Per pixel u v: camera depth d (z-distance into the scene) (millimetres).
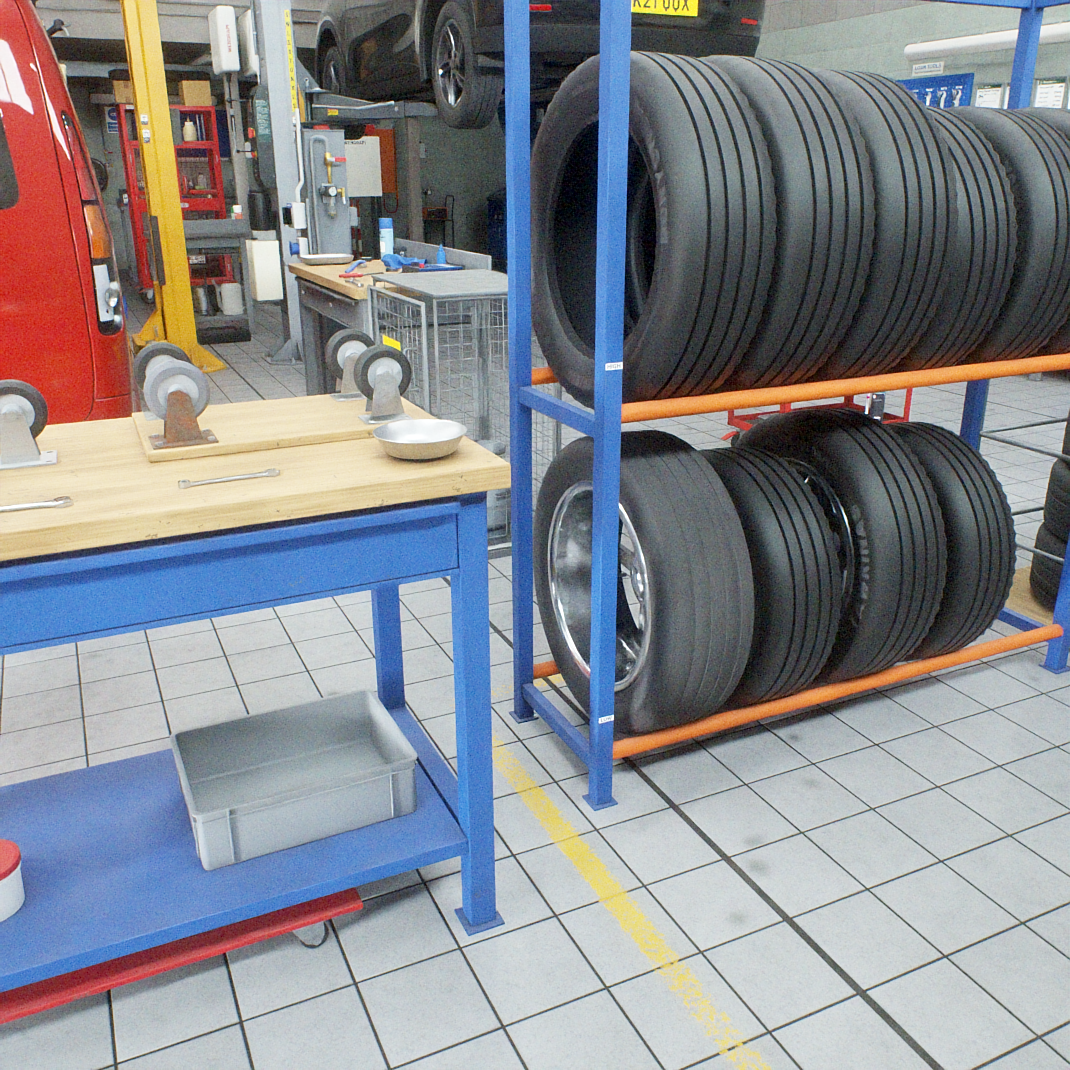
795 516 2212
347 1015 1684
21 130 2863
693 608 2020
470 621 1658
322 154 4893
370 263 4829
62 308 3017
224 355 7613
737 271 1798
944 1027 1655
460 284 3495
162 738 2507
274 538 1446
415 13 6129
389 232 4909
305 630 3085
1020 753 2424
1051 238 2159
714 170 1745
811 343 1986
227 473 1520
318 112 6750
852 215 1873
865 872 2018
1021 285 2205
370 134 10817
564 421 2089
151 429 1705
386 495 1491
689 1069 1580
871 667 2409
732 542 2069
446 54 5915
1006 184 2107
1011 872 2017
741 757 2412
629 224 2338
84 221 3011
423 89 6662
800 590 2176
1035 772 2348
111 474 1518
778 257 1863
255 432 1682
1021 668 2832
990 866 2034
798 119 1851
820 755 2420
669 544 2013
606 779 2212
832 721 2567
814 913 1908
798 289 1881
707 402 2016
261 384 6588
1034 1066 1583
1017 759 2402
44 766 2389
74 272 3009
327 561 1518
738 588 2063
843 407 5256
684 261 1756
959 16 7351
